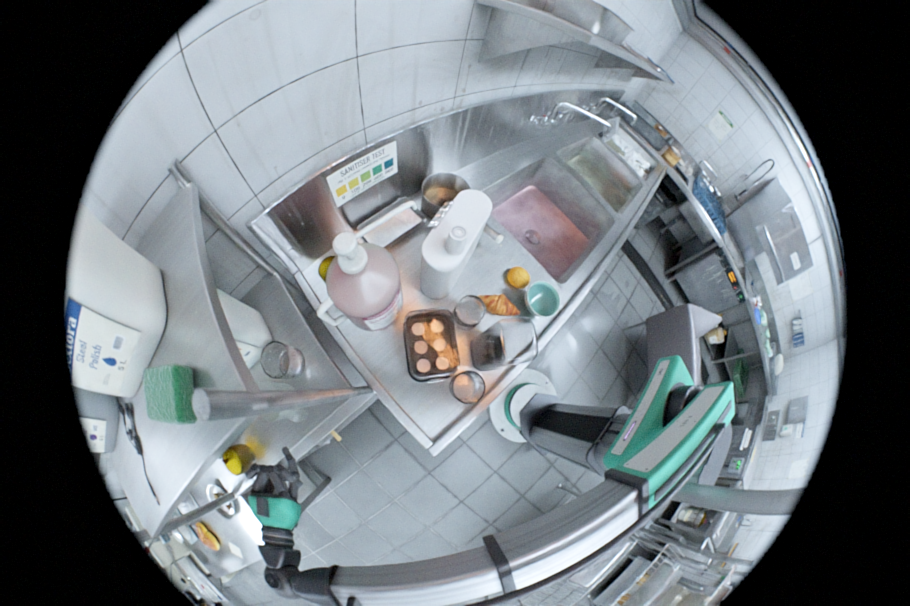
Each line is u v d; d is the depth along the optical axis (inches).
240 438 17.46
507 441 57.29
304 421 19.69
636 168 50.95
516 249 32.75
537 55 20.86
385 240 30.21
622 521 8.26
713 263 57.10
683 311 45.93
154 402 4.01
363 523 45.43
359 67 12.26
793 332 33.52
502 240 32.80
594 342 68.45
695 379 38.92
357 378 36.20
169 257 6.84
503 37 13.81
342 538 42.64
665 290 80.89
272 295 22.39
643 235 87.09
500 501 52.29
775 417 31.09
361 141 19.81
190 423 4.96
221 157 9.81
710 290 63.30
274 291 22.54
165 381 4.50
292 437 18.96
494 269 31.37
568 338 67.43
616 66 24.39
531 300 30.23
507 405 56.08
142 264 4.71
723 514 24.73
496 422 56.59
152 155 4.05
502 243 32.66
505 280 31.18
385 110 18.30
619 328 71.39
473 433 56.82
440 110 22.86
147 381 4.10
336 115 15.20
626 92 48.69
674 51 26.37
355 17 7.56
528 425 53.21
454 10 10.51
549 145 41.70
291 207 18.89
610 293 74.44
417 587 6.52
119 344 2.89
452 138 27.65
